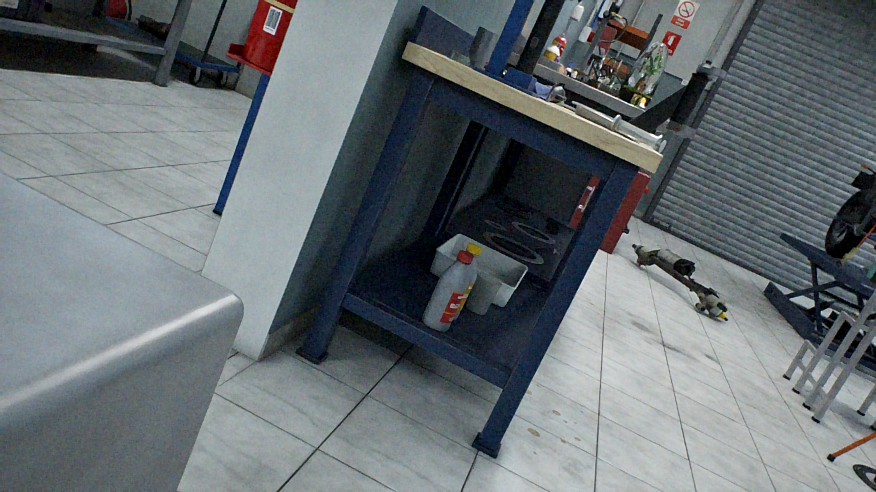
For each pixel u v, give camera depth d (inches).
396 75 65.49
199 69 172.91
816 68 287.97
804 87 289.94
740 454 95.93
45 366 2.46
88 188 87.25
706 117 299.21
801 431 117.55
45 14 134.95
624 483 73.97
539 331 64.71
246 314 65.30
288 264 63.51
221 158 124.22
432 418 69.70
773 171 296.70
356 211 73.59
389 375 74.36
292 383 64.89
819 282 299.40
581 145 61.40
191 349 3.20
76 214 3.69
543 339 64.76
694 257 269.16
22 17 120.88
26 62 129.28
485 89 60.92
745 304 215.72
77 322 2.79
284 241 63.21
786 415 122.61
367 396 68.38
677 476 81.03
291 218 62.68
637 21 301.13
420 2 62.48
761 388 132.31
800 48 287.80
